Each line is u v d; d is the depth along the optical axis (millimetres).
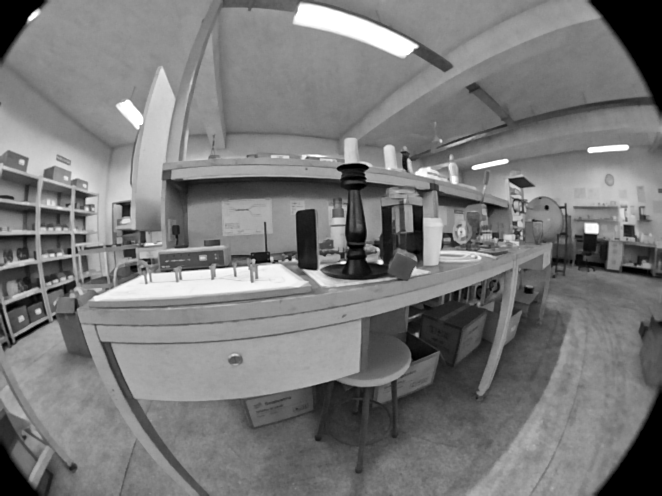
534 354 828
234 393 295
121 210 3168
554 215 2218
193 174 656
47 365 490
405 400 855
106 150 2668
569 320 958
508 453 316
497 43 855
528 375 685
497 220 1645
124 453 333
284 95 2784
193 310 263
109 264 3125
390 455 537
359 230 424
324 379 352
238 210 964
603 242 1790
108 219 3051
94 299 210
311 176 813
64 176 1361
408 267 367
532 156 3645
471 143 3936
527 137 2472
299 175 796
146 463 346
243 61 1846
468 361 1045
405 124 3714
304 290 332
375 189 1217
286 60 1951
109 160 2871
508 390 661
